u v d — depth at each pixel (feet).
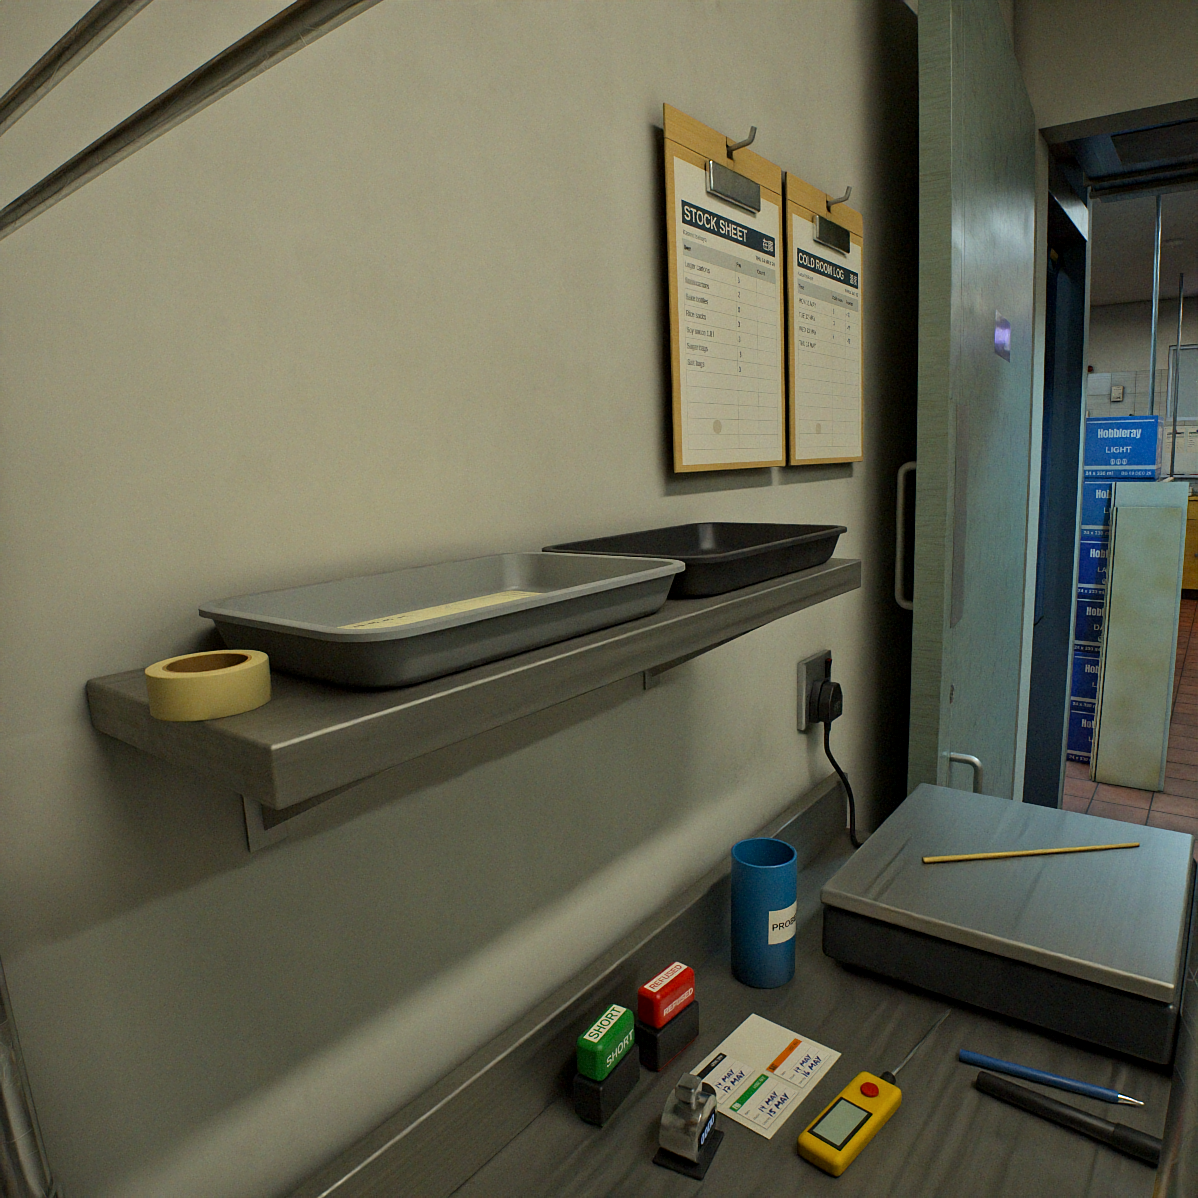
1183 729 12.670
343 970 1.721
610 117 2.204
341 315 1.605
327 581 1.575
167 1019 1.422
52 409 1.217
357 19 1.570
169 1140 1.434
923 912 2.479
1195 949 0.198
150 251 1.310
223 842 1.490
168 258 1.334
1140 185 8.071
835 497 3.596
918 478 3.509
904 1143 1.982
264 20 1.421
